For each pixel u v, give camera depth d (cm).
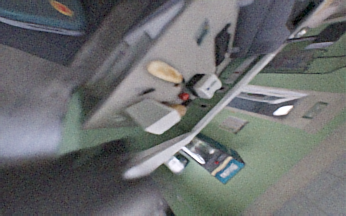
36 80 56.3
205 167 137.5
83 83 72.9
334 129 123.4
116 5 57.4
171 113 20.5
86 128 22.2
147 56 20.3
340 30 29.3
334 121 126.0
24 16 33.1
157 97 33.0
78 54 60.7
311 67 161.9
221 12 26.2
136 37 55.2
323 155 116.4
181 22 20.3
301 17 31.0
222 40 35.4
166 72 22.5
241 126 178.9
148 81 25.3
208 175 173.7
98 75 68.2
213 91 39.8
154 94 30.7
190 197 166.5
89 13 52.7
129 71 20.7
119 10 59.9
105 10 55.8
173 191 164.2
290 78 170.7
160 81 28.4
